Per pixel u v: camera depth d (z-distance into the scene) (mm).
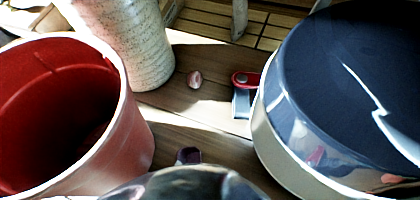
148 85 363
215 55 402
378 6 192
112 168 217
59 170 291
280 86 170
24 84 250
